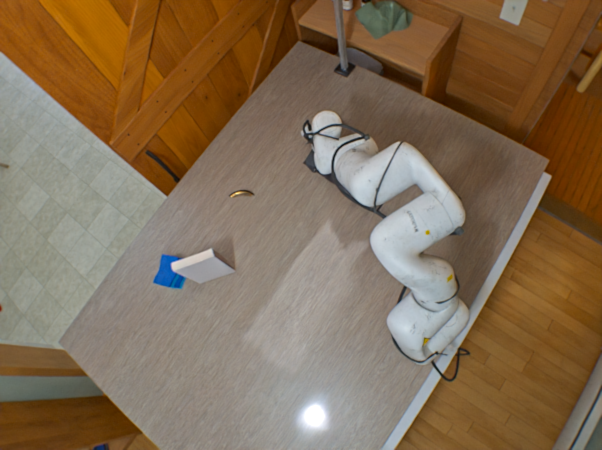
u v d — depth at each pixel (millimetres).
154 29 1076
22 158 2707
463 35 1380
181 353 1193
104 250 2322
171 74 1213
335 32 1449
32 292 2310
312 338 1149
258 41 1494
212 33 1255
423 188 694
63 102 961
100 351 1235
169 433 1116
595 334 1743
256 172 1364
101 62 993
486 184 1221
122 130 1166
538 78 1302
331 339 1140
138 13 988
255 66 1566
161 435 1117
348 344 1128
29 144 2742
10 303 2311
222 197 1352
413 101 1363
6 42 755
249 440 1078
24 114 2868
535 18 1127
